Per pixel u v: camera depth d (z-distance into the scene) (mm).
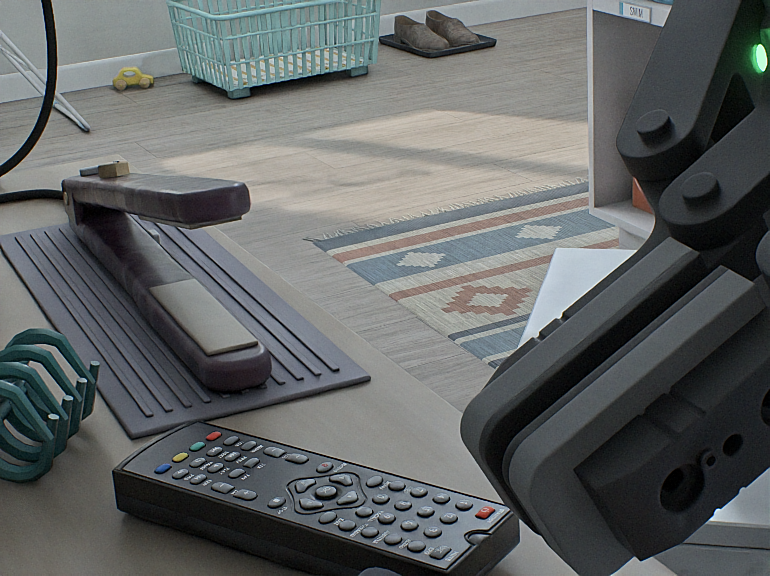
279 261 3072
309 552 533
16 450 633
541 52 4752
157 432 654
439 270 2955
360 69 4590
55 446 630
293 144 3905
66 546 569
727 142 198
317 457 580
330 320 766
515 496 181
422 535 521
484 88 4351
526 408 182
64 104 4059
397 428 646
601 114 2862
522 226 3174
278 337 737
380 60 4781
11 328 781
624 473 170
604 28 2805
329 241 3157
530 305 2755
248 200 663
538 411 183
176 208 662
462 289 2851
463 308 2762
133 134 4097
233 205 656
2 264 877
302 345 730
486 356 2552
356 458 622
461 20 5192
